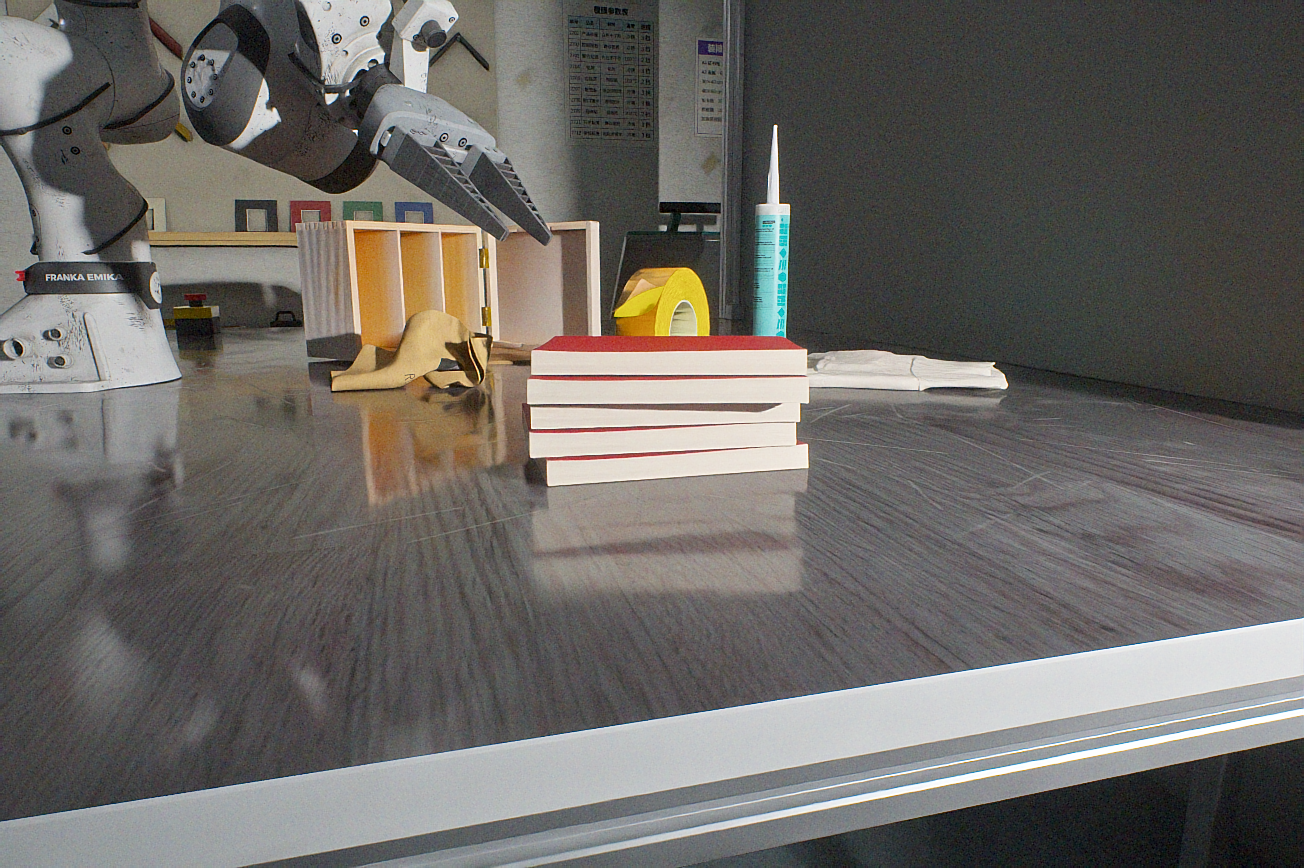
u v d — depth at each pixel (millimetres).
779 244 1165
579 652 292
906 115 1303
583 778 247
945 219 1223
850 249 1497
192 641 302
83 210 890
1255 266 774
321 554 392
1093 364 968
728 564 377
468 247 1293
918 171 1281
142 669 281
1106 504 468
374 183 2401
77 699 262
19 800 213
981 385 868
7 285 2218
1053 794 1627
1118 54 908
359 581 358
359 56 630
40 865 209
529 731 243
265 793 221
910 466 557
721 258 2026
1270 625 315
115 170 908
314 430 684
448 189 582
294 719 250
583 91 2517
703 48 2588
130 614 325
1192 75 824
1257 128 764
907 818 298
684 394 512
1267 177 758
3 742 239
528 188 2532
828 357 1006
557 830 269
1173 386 866
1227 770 928
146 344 950
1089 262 965
